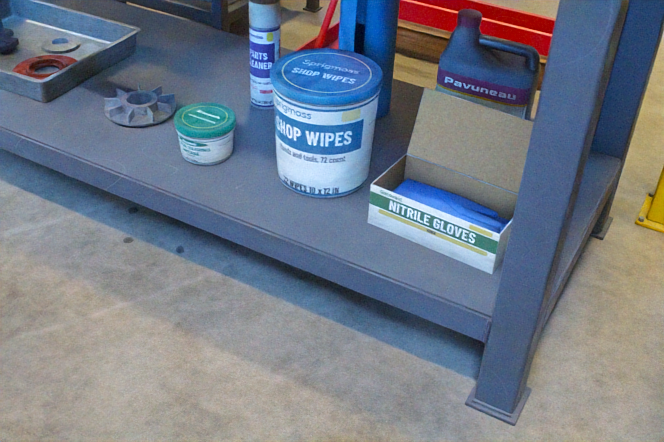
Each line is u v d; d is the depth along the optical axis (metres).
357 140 1.403
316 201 1.455
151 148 1.578
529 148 1.042
